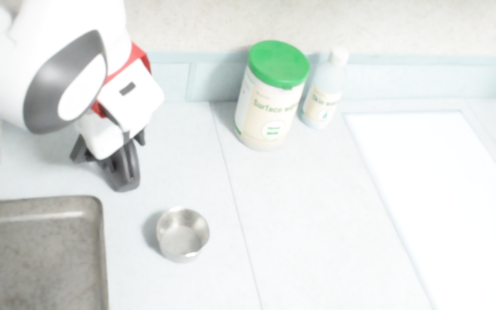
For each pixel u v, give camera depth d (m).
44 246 0.716
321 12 0.898
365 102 1.077
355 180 0.922
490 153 1.049
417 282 0.805
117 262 0.724
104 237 0.711
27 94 0.450
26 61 0.449
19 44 0.452
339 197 0.888
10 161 0.799
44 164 0.809
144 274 0.720
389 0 0.915
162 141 0.890
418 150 1.008
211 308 0.707
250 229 0.807
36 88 0.450
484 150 1.050
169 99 0.958
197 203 0.819
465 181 0.977
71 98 0.483
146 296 0.700
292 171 0.906
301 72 0.832
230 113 0.971
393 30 0.968
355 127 1.016
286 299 0.739
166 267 0.734
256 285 0.745
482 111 1.140
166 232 0.770
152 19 0.827
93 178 0.810
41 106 0.459
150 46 0.863
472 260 0.854
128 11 0.806
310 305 0.741
